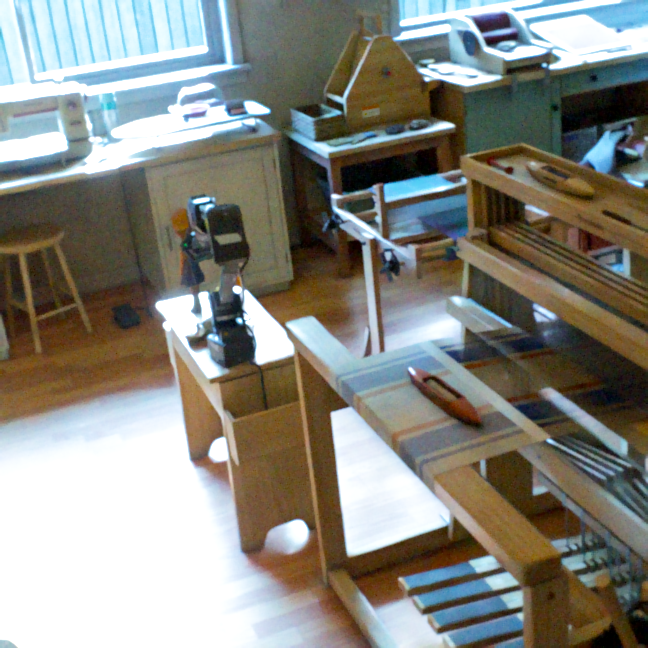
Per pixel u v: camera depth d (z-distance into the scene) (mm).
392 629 2657
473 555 2897
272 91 5067
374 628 2575
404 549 2882
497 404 2049
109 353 4390
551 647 1677
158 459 3551
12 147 4395
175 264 4546
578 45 5109
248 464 2921
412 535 2881
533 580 1610
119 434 3740
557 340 2268
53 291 4707
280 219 4659
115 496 3366
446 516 3079
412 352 2300
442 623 2350
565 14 5513
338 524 2767
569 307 2156
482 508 1740
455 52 5173
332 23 5063
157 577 2954
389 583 2824
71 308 4902
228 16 4851
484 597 2465
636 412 2006
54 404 4010
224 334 2808
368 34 4968
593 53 5073
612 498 2325
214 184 4493
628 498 2316
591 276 2266
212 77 4920
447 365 2226
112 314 4782
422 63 5169
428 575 2519
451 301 2606
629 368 2043
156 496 3341
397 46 4784
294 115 4955
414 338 4216
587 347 2315
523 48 4959
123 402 3965
